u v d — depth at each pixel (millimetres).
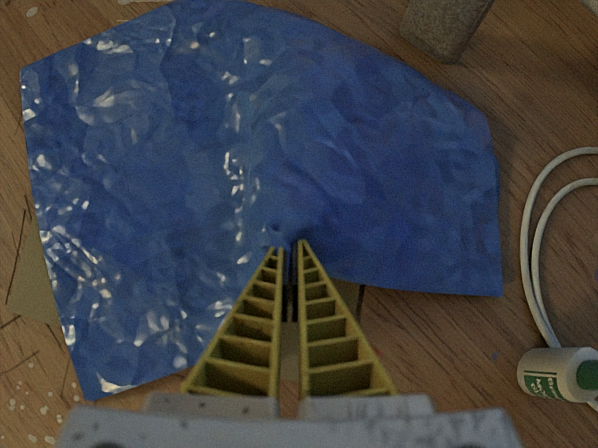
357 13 266
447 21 227
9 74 235
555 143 252
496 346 213
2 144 221
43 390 188
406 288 199
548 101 261
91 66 234
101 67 234
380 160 200
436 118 223
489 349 213
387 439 52
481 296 220
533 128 253
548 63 272
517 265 227
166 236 210
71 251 203
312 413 73
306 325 107
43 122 223
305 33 218
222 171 222
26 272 201
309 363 101
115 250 206
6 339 192
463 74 259
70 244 204
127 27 243
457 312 217
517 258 228
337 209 170
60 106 226
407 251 196
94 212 210
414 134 216
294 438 52
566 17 290
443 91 233
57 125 222
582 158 251
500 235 231
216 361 92
